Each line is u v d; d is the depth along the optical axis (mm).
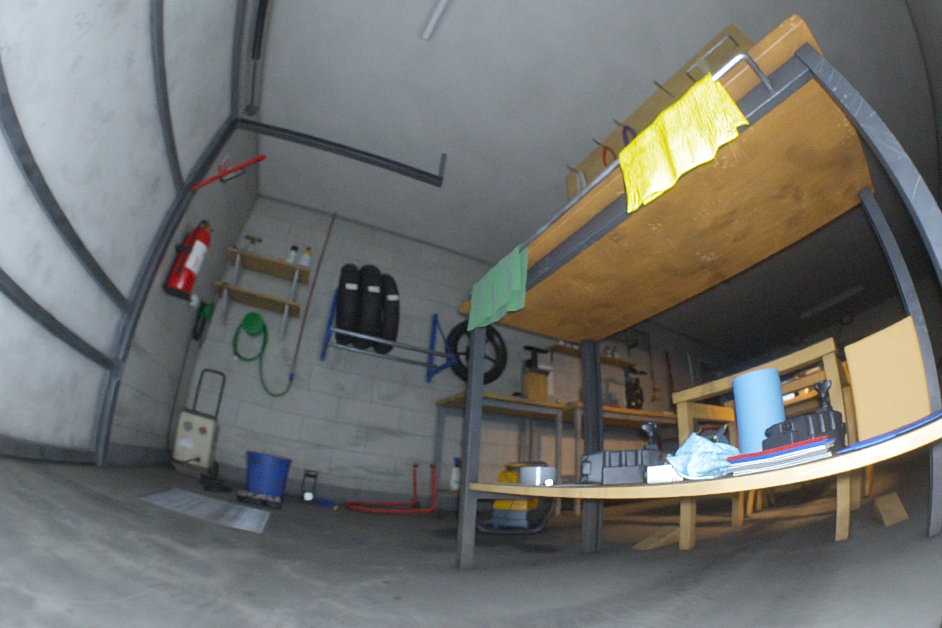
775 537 770
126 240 1026
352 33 1609
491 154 2472
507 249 3538
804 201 609
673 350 4828
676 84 1241
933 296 2217
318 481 2338
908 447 151
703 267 936
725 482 383
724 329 4846
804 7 851
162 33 663
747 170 587
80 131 524
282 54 1678
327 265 2979
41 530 216
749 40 842
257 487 1681
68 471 593
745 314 4336
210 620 306
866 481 748
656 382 4384
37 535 193
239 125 1748
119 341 1081
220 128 1614
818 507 945
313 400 2544
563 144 2321
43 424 549
